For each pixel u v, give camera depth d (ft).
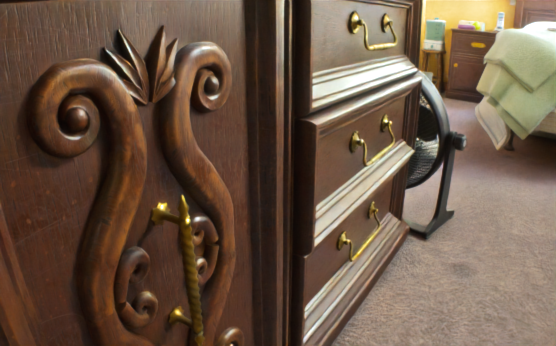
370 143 2.817
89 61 0.951
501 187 5.381
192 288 1.337
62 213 1.012
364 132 2.671
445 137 3.923
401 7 2.925
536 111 5.445
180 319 1.465
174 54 1.189
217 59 1.336
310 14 1.682
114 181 1.099
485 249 3.930
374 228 3.502
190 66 1.239
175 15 1.180
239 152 1.618
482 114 6.580
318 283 2.679
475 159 6.448
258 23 1.481
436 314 3.080
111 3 0.985
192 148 1.317
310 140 1.887
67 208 1.022
